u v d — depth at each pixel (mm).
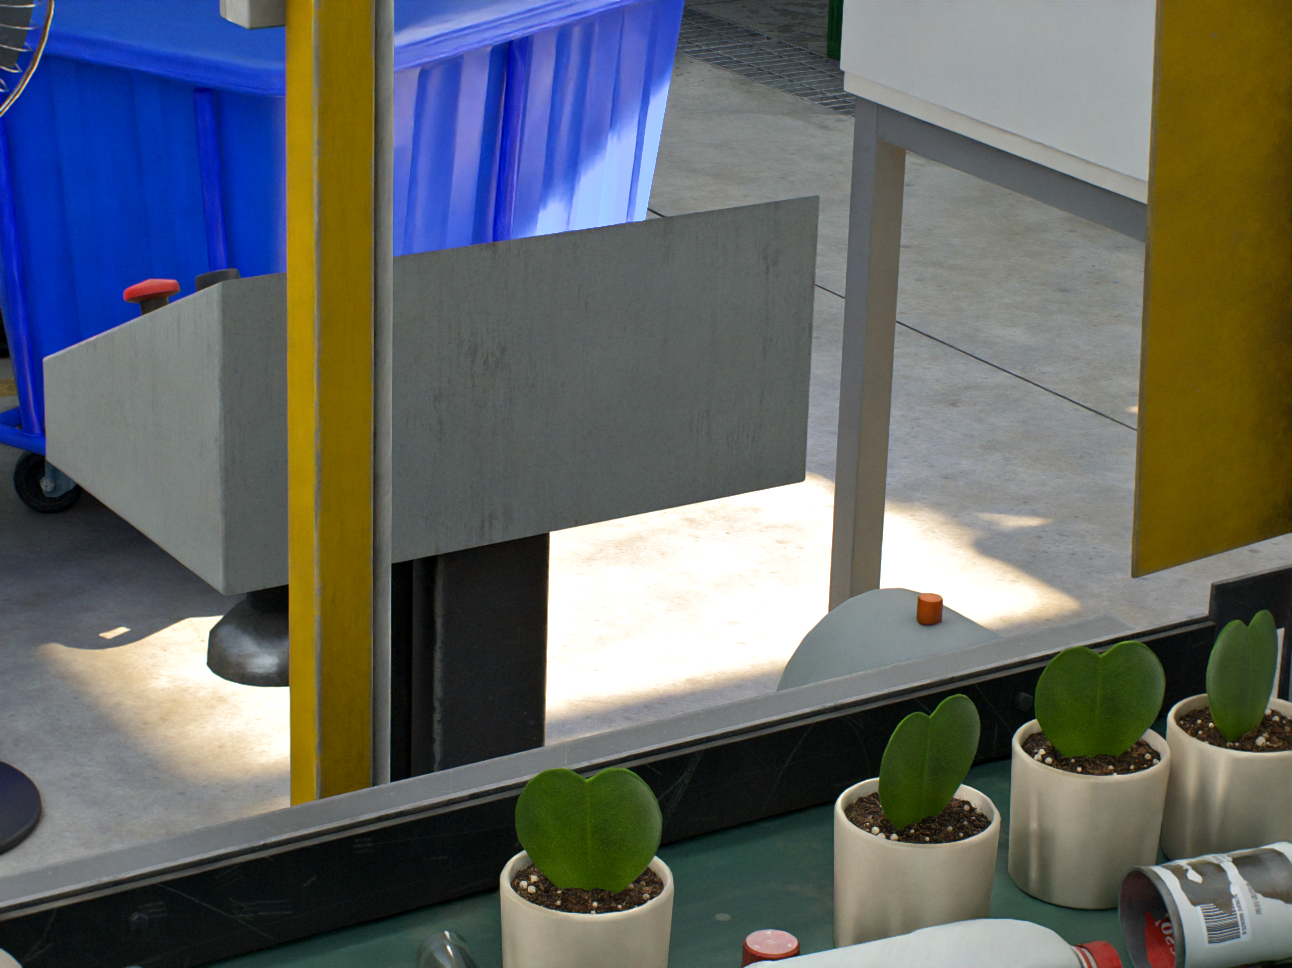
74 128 4414
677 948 1850
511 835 1897
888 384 3841
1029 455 5165
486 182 4623
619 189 4931
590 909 1723
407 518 2397
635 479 2498
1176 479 2110
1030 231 6358
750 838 1981
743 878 1932
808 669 2370
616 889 1741
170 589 4544
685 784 1956
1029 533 4849
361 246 1977
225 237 4308
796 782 2004
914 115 3635
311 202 1955
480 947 1844
